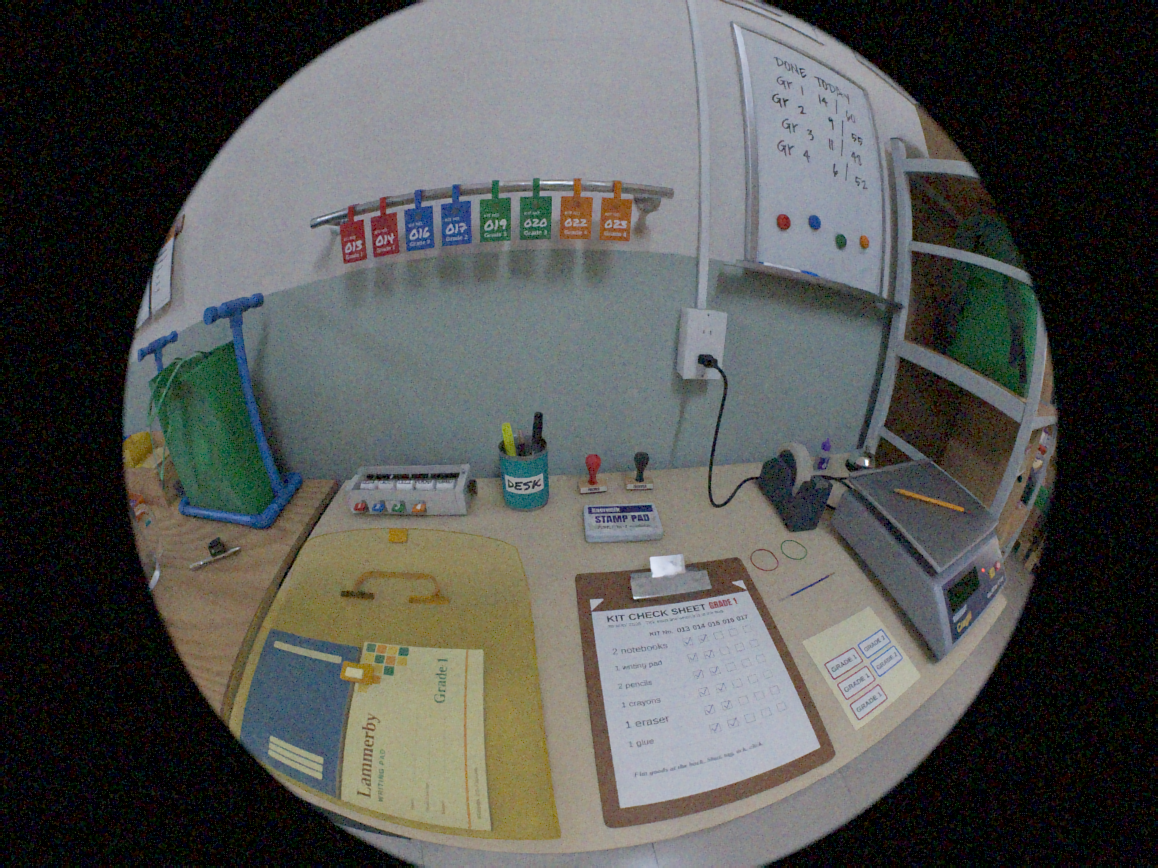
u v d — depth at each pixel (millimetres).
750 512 571
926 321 622
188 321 409
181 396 331
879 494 422
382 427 617
